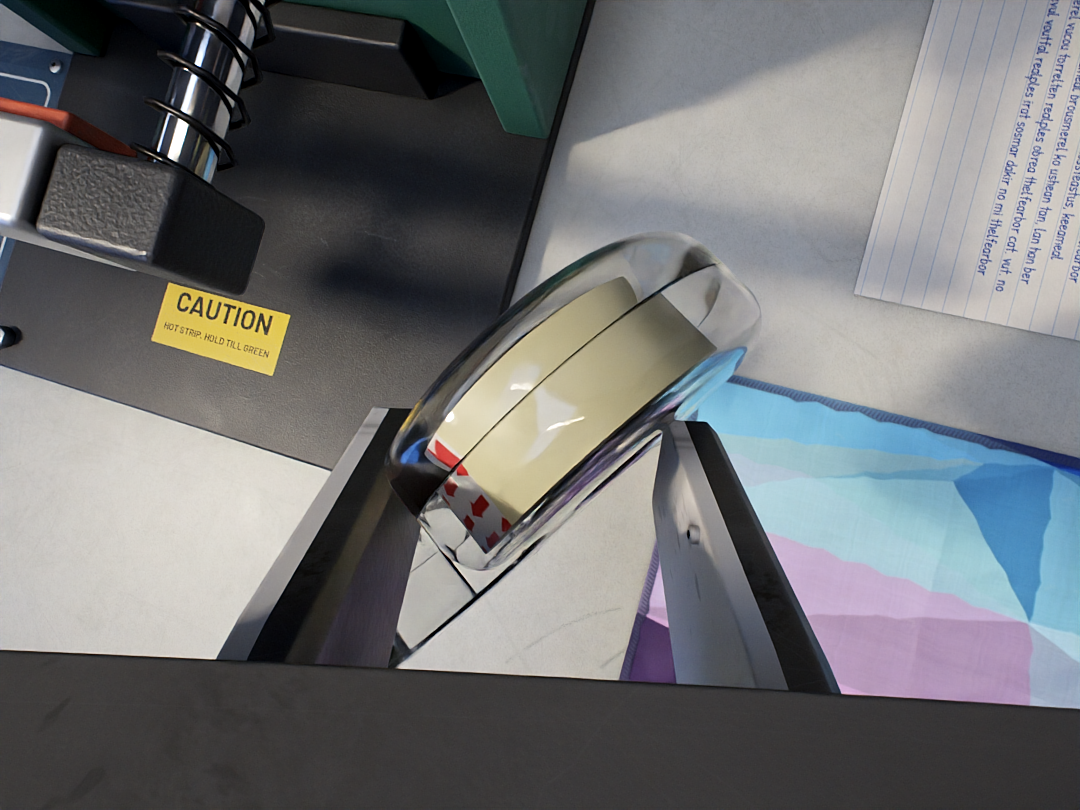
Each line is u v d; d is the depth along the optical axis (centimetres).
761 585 6.8
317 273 28.2
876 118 25.2
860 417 24.2
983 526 23.1
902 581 23.4
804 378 24.9
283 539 28.7
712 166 26.3
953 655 22.9
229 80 10.2
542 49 22.7
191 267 9.7
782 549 24.4
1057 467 22.8
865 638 23.5
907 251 24.5
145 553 30.1
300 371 28.0
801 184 25.6
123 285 30.3
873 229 24.8
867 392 24.4
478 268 26.7
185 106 9.9
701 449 9.5
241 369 28.6
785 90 26.0
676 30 27.2
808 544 24.2
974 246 24.0
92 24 30.7
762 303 25.5
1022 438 23.2
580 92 27.8
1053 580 22.5
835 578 23.9
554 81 25.1
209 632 29.1
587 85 27.8
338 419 27.4
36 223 9.5
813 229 25.3
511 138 27.0
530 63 21.8
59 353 30.6
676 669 8.9
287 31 25.4
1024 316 23.5
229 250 10.3
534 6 20.8
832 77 25.7
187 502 29.9
